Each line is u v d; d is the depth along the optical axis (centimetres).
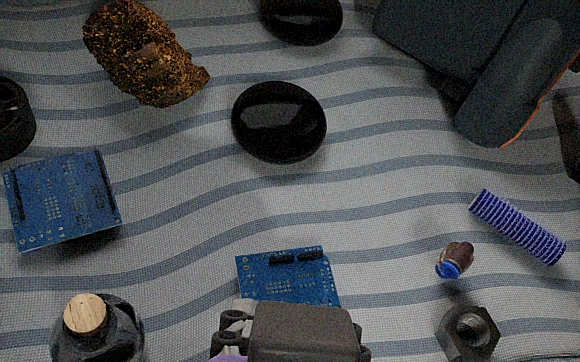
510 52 37.5
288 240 36.0
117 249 33.8
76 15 42.0
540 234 37.0
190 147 38.1
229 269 34.4
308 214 37.2
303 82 42.7
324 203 37.8
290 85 39.7
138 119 38.4
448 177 40.6
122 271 33.2
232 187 37.2
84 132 37.3
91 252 33.4
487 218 37.8
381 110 42.6
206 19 44.1
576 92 47.2
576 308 37.1
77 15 42.0
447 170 40.9
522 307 36.4
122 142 37.4
